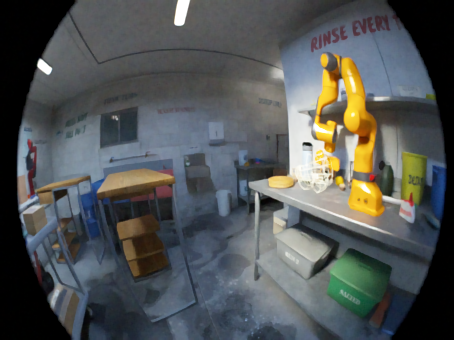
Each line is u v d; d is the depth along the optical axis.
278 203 3.177
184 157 2.617
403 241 0.150
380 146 0.587
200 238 2.029
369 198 0.389
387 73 0.366
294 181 0.993
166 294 1.003
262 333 0.655
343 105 0.694
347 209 0.472
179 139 2.554
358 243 0.762
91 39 0.579
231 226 2.363
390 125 0.472
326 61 0.492
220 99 2.785
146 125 2.269
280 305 0.882
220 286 1.173
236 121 2.973
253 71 2.585
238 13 1.070
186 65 2.149
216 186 2.939
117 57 1.227
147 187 0.714
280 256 1.121
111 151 2.015
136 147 2.233
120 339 0.353
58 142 1.265
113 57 1.184
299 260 0.903
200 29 1.302
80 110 1.527
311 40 0.932
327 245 0.866
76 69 0.799
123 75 1.774
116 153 2.070
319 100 0.700
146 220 1.435
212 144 2.821
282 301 0.918
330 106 0.780
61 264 0.556
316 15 0.843
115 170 2.075
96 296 0.604
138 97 2.123
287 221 1.781
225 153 2.948
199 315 0.837
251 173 3.241
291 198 0.715
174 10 0.878
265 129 3.279
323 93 0.657
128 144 2.162
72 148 1.533
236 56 2.037
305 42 1.007
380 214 0.330
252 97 3.068
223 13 1.063
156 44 1.367
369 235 0.305
